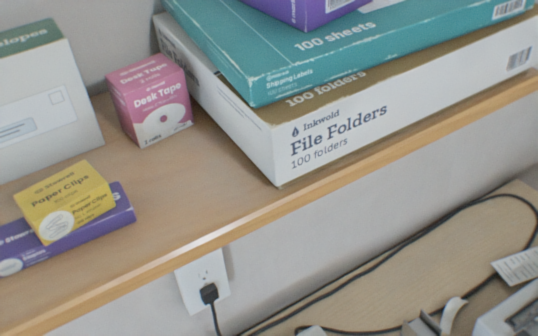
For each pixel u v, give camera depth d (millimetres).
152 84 464
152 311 825
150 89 465
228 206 427
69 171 411
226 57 412
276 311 1017
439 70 451
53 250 397
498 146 1117
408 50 439
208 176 456
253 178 450
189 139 498
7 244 393
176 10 503
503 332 818
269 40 424
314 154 426
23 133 454
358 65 423
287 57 402
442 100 477
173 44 521
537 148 1221
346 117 421
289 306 1032
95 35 540
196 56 478
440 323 949
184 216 422
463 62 462
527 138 1167
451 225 1120
